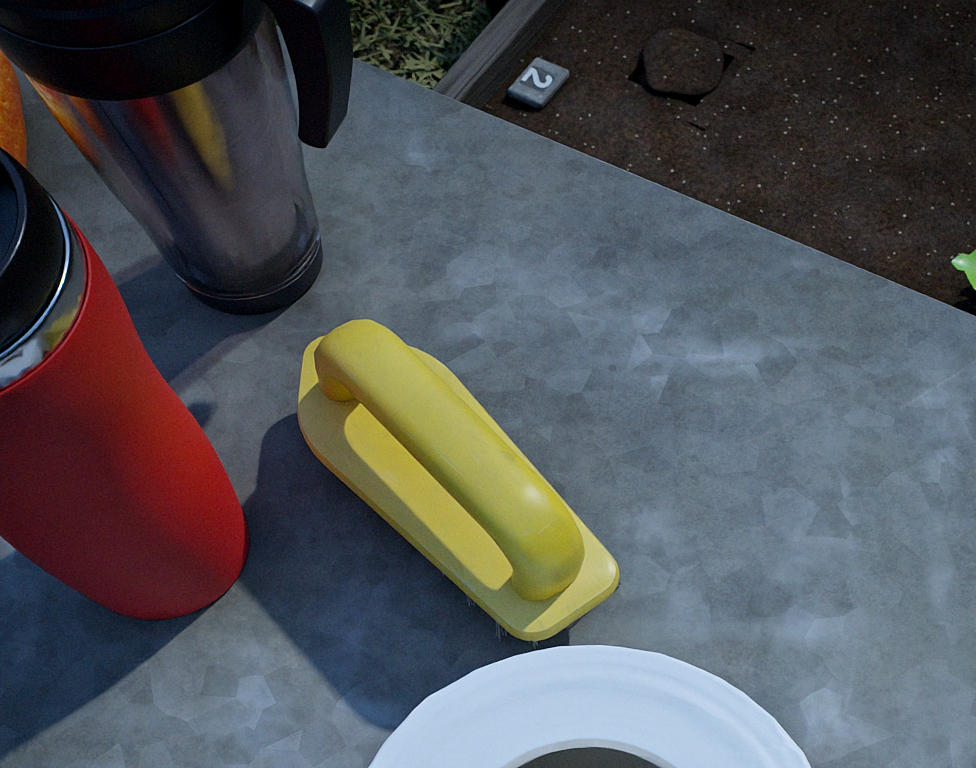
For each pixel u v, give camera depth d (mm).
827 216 1267
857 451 500
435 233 541
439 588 488
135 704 477
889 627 476
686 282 529
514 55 1329
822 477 497
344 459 466
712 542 490
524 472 411
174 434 402
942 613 477
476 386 516
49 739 473
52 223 314
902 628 476
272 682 478
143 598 456
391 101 565
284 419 514
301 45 385
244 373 522
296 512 500
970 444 500
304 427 473
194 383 521
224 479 451
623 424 508
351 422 471
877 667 471
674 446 504
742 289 527
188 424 416
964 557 484
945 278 1235
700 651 476
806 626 477
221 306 525
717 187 1280
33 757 471
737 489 497
